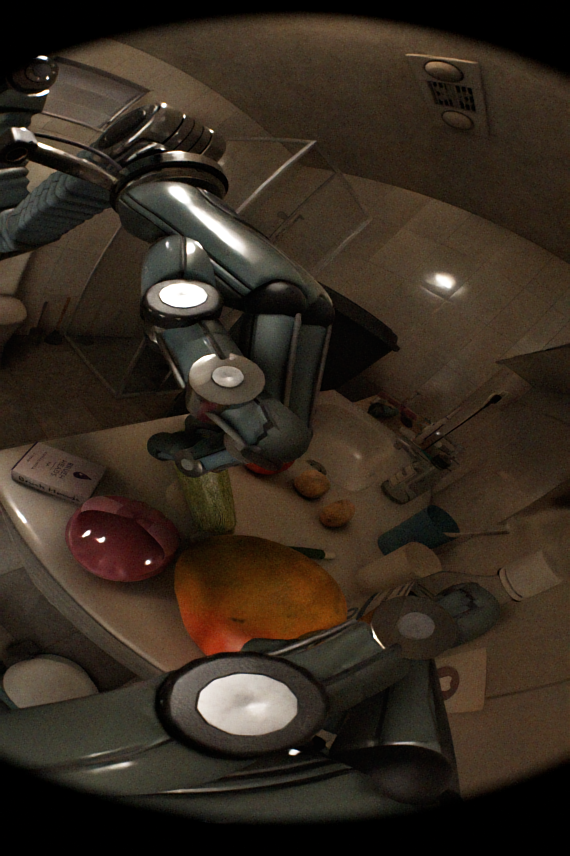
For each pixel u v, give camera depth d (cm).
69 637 48.1
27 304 136.3
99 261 146.9
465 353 154.7
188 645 15.7
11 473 19.3
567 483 27.3
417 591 22.8
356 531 39.8
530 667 8.7
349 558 34.0
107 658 47.8
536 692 5.8
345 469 81.5
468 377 157.3
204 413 7.5
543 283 119.7
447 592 5.5
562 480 28.8
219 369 7.0
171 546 18.0
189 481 28.1
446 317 154.1
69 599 20.0
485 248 129.0
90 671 40.6
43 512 19.4
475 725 5.4
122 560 16.6
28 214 13.6
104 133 7.4
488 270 133.4
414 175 110.2
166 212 8.1
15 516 17.4
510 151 46.8
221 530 25.3
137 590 18.3
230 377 7.0
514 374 105.3
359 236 161.5
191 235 8.0
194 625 13.8
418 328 163.6
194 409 7.6
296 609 14.2
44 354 150.9
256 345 8.7
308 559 19.8
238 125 92.3
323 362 11.1
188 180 9.3
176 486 31.0
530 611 14.8
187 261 7.6
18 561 60.3
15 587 52.2
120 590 17.5
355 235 161.7
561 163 36.1
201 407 7.2
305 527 35.6
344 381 129.3
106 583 17.4
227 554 17.9
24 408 111.8
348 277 173.7
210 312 7.5
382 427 91.6
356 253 166.3
